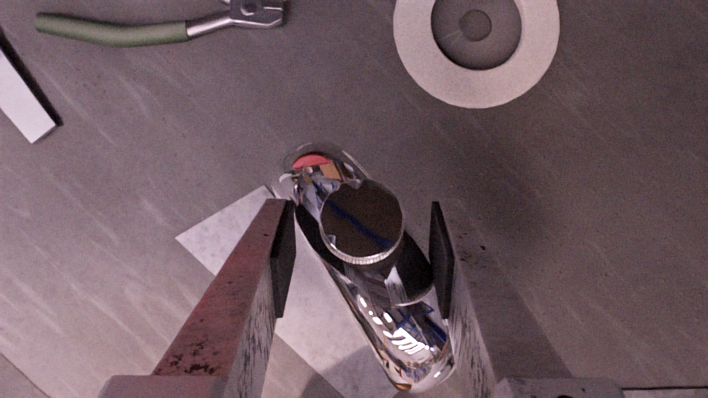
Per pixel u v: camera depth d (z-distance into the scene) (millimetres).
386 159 370
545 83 377
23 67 356
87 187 358
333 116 368
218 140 363
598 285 379
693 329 384
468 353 113
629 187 381
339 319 367
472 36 373
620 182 380
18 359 356
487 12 371
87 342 359
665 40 382
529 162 376
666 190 382
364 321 153
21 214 356
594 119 379
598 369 380
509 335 101
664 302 382
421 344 155
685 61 383
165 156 361
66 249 358
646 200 381
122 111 360
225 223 362
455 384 374
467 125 373
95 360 359
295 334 365
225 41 363
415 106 371
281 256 137
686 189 383
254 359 113
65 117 357
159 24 349
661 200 382
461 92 362
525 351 97
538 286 377
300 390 367
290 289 365
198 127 363
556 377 91
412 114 371
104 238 359
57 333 358
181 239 361
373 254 132
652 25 381
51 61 357
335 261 151
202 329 103
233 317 106
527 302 376
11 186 355
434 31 369
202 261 361
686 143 383
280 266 136
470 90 362
